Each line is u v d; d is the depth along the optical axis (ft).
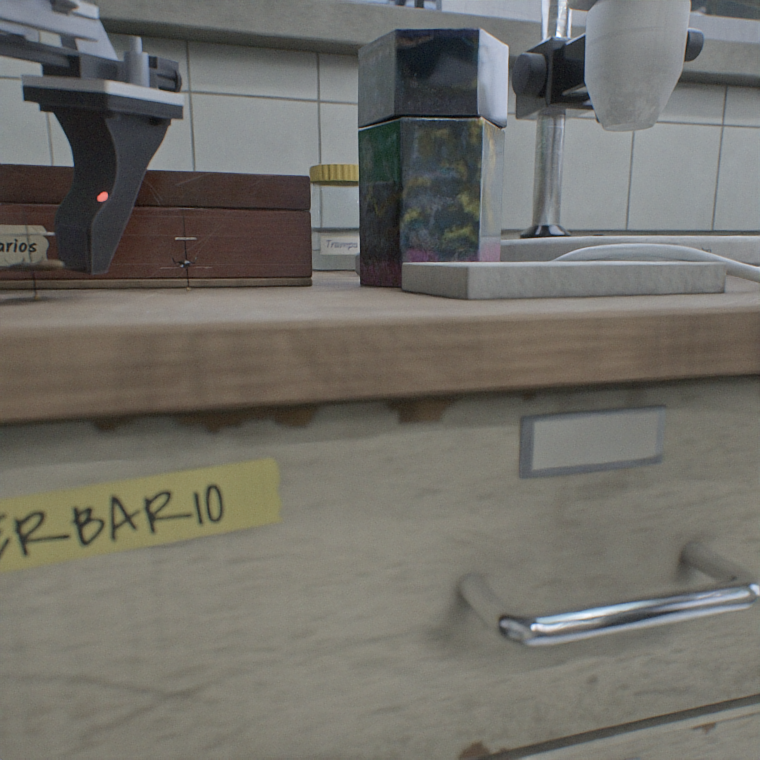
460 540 0.768
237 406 0.602
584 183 3.034
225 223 1.178
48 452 0.622
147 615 0.676
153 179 1.132
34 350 0.543
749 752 0.966
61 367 0.551
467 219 1.155
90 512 0.640
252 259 1.202
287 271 1.224
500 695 0.822
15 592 0.635
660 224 3.189
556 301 0.842
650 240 1.766
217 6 2.342
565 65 2.230
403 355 0.637
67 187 1.097
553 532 0.803
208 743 0.720
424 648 0.779
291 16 2.417
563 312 0.685
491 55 1.147
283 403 0.614
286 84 2.588
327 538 0.719
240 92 2.545
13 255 1.091
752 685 0.945
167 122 0.927
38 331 0.544
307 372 0.612
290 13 2.414
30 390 0.548
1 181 1.069
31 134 2.373
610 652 0.861
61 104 0.850
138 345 0.566
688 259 1.053
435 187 1.141
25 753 0.665
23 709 0.657
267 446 0.681
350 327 0.617
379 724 0.779
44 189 1.088
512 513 0.782
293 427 0.686
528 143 2.921
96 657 0.669
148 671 0.687
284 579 0.713
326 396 0.622
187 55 2.471
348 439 0.706
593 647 0.852
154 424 0.645
